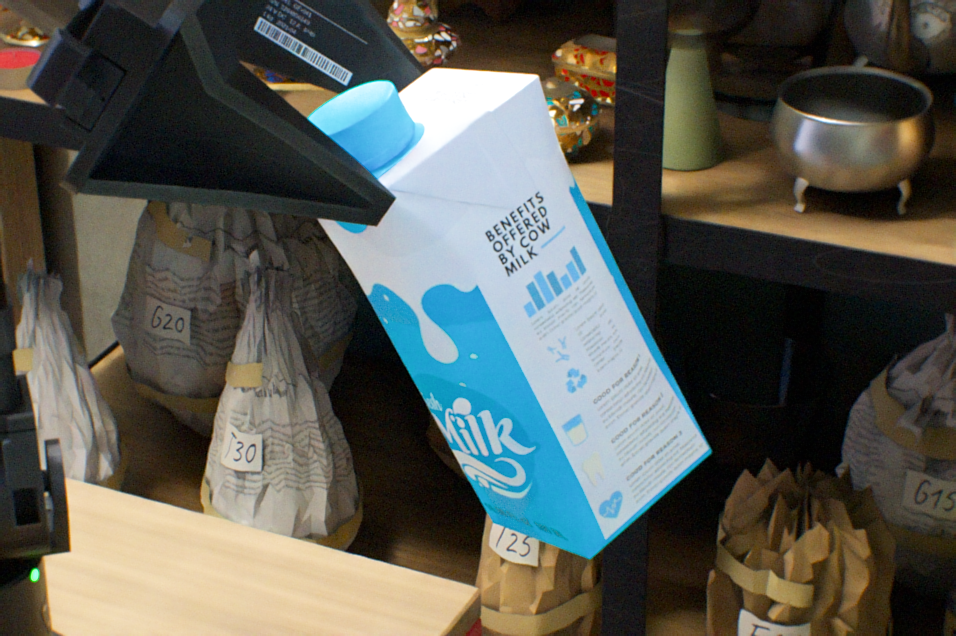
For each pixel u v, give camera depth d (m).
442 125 0.624
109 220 2.019
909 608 1.616
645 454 0.663
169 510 1.119
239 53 0.688
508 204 0.621
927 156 1.305
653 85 1.271
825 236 1.290
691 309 1.802
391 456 1.808
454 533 1.708
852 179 1.289
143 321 1.766
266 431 1.585
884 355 1.747
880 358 1.749
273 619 1.036
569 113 1.370
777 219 1.311
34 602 0.978
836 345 1.761
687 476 1.776
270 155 0.598
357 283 1.932
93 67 0.561
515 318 0.629
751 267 1.300
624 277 1.336
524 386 0.637
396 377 1.923
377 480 1.776
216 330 1.731
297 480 1.598
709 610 1.497
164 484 1.775
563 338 0.637
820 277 1.284
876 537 1.452
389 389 1.904
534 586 1.520
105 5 0.553
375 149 0.617
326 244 1.769
